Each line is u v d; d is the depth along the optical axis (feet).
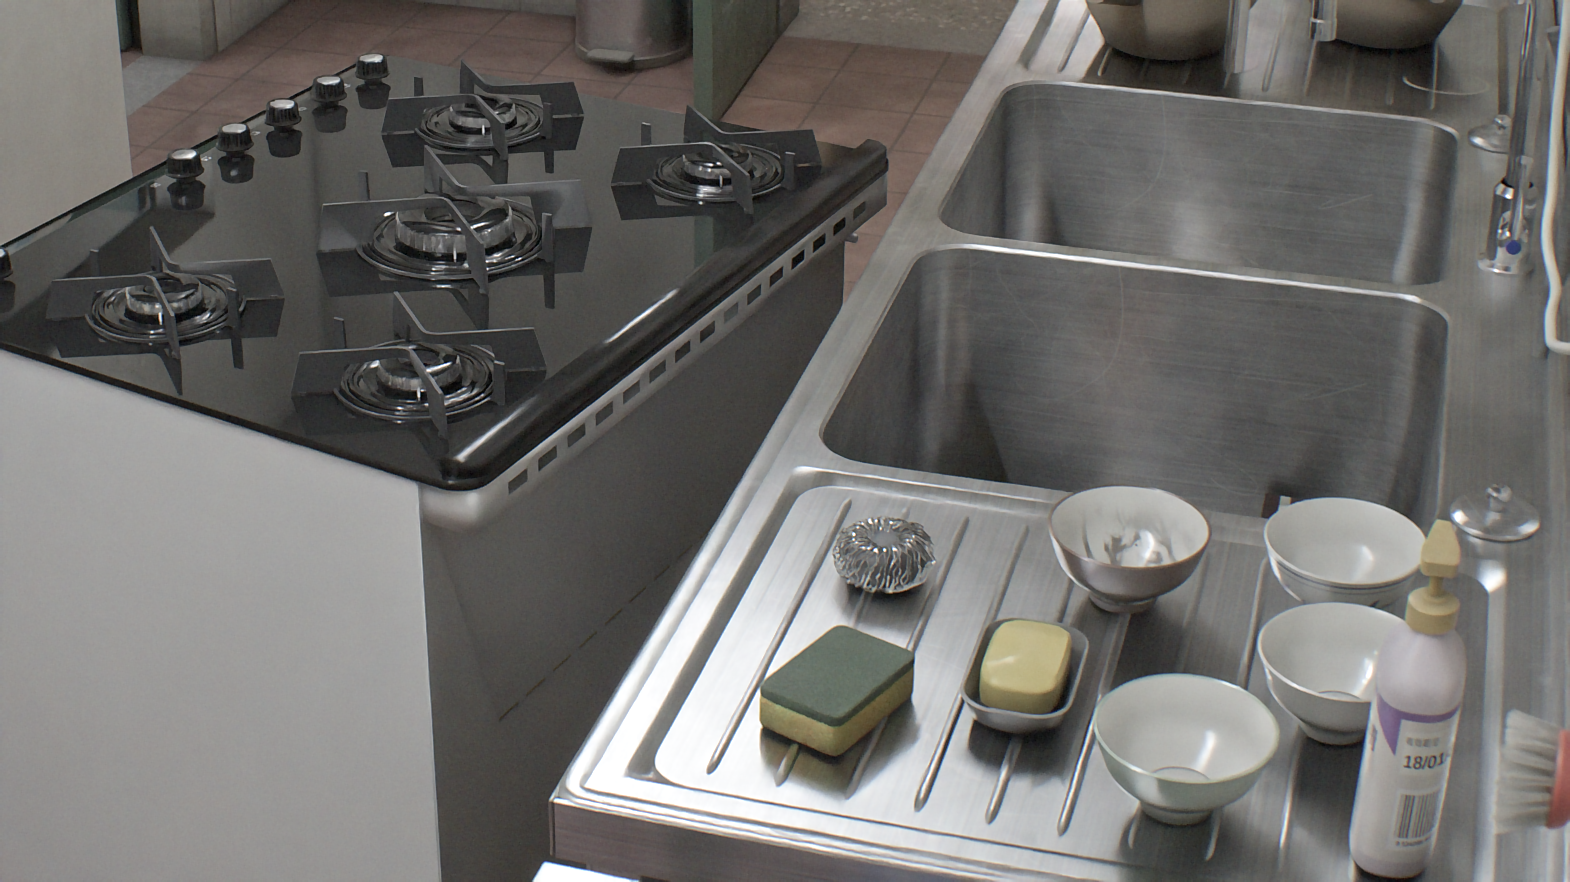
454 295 7.255
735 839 4.785
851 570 5.591
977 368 7.464
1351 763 4.900
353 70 9.064
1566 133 7.471
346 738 6.809
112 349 6.991
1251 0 8.655
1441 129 8.096
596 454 7.107
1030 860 4.652
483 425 6.506
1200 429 7.256
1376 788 4.475
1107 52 8.888
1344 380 7.040
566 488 6.993
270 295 7.273
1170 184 8.556
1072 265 7.246
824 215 7.708
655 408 7.368
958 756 5.020
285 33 17.990
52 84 12.500
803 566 5.750
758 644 5.451
